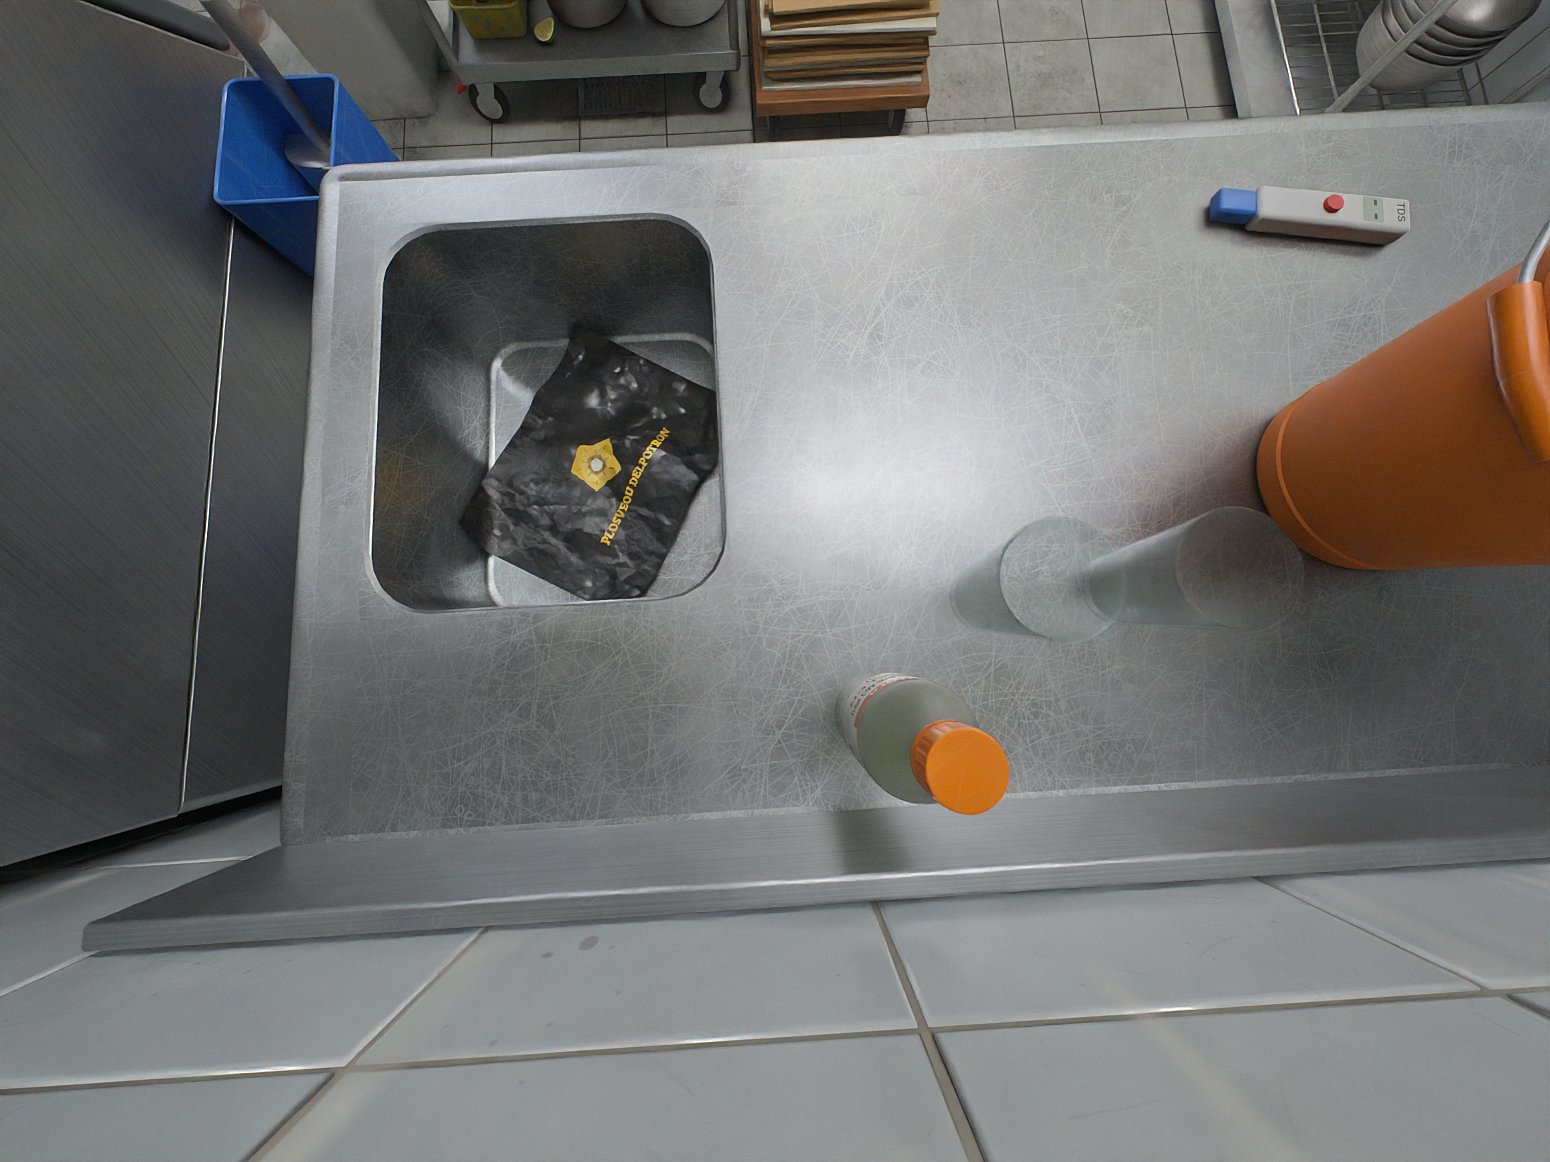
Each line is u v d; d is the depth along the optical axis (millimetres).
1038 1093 143
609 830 330
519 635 358
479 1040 176
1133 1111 136
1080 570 365
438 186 405
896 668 356
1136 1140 129
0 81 332
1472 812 276
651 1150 134
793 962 209
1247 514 370
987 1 1435
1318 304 392
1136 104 1392
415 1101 153
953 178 406
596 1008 189
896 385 383
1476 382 245
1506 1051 148
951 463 375
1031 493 372
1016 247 398
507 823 342
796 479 373
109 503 375
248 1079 165
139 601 389
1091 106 1391
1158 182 406
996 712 352
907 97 1215
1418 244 399
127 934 243
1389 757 348
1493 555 278
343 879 278
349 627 359
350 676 355
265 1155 139
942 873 247
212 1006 203
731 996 191
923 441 377
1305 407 344
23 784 324
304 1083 162
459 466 476
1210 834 268
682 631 359
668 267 453
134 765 380
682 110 1389
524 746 349
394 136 1378
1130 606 361
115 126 392
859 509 370
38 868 373
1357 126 412
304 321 547
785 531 368
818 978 198
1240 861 247
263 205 461
